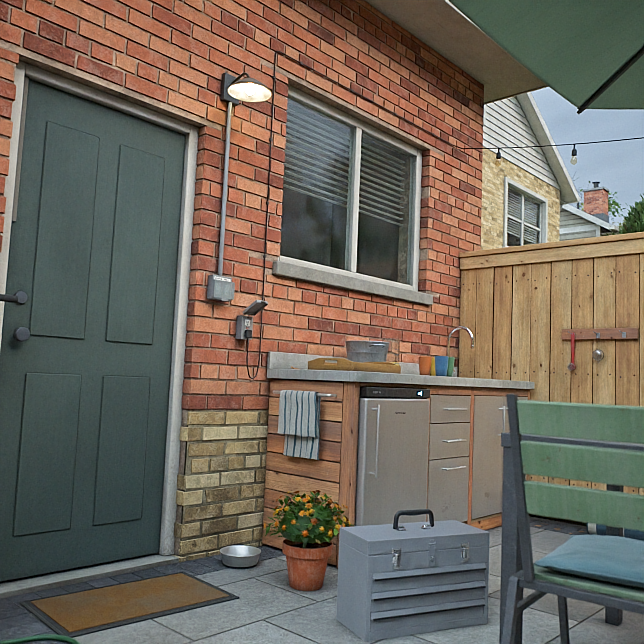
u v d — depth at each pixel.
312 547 2.789
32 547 2.643
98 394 2.873
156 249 3.102
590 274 4.271
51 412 2.711
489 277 4.769
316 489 3.188
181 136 3.231
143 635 2.177
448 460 3.654
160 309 3.116
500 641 1.879
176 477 3.119
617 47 2.517
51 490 2.701
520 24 2.281
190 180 3.227
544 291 4.474
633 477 1.295
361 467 3.073
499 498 4.067
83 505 2.807
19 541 2.606
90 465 2.836
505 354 4.627
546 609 2.607
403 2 4.193
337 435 3.129
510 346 4.606
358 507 3.063
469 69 5.046
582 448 1.345
